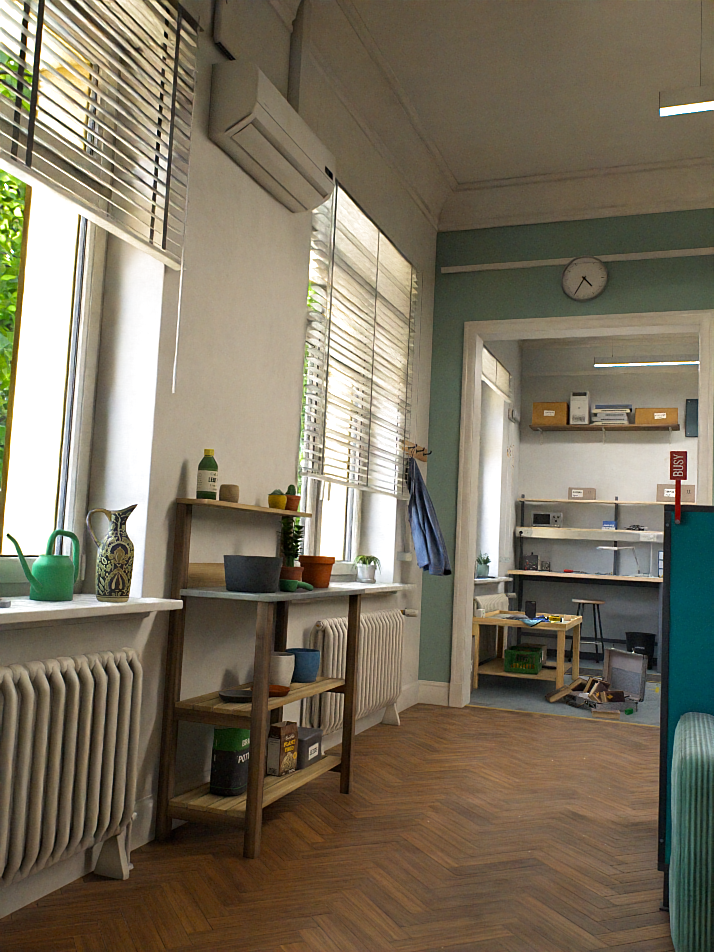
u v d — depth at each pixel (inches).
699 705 101.75
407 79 184.90
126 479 116.31
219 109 126.86
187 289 123.00
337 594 134.96
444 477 236.90
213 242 129.54
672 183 220.68
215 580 128.87
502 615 294.72
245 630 140.98
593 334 232.16
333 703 162.30
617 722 217.86
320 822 127.06
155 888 100.06
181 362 121.83
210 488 121.37
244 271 138.75
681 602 103.54
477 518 338.40
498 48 172.01
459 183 235.22
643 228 224.27
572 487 354.18
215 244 130.09
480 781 154.66
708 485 211.87
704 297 217.27
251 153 132.54
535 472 369.30
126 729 101.52
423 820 130.42
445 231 243.61
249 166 136.92
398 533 216.06
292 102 151.75
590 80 181.83
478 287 238.66
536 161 220.10
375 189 196.21
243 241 138.28
